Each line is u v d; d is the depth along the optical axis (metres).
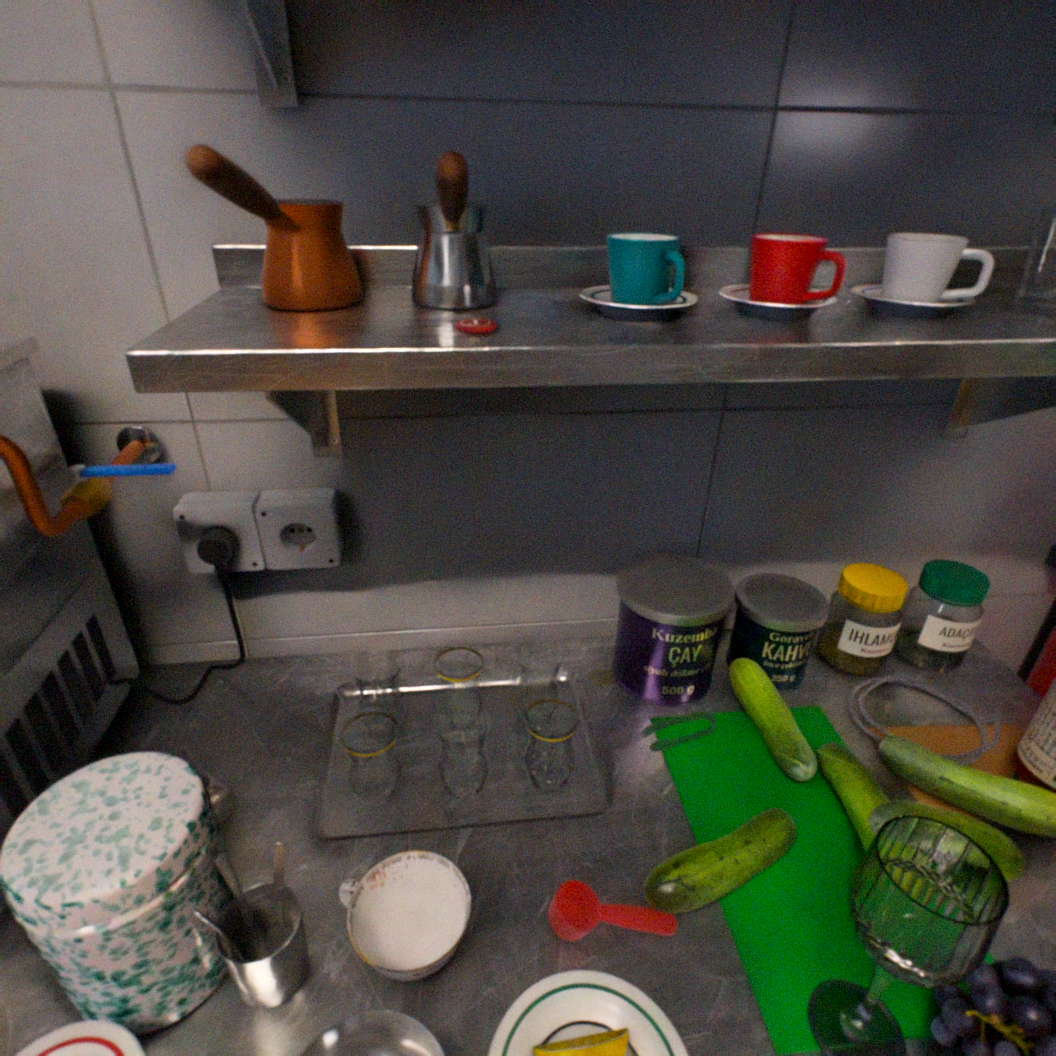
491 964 0.549
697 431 0.800
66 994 0.485
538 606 0.901
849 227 0.704
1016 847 0.610
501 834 0.653
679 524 0.863
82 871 0.437
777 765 0.729
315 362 0.463
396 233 0.655
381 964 0.529
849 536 0.905
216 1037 0.502
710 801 0.686
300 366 0.463
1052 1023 0.470
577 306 0.603
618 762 0.733
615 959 0.554
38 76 0.565
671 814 0.676
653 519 0.854
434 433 0.762
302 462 0.760
